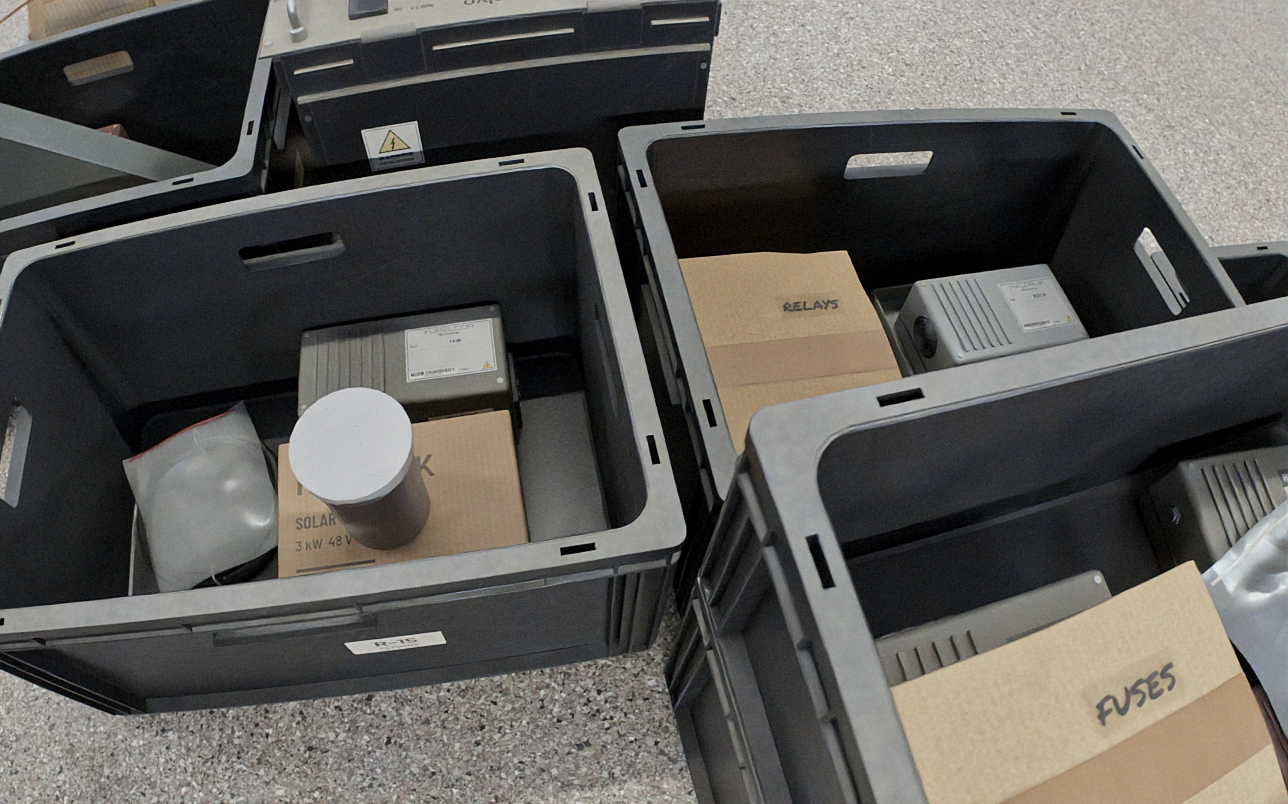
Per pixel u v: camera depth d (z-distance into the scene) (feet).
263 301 2.630
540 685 2.620
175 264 2.382
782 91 4.214
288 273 2.542
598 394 2.627
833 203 2.850
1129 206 2.620
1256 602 1.395
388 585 1.713
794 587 1.066
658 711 2.582
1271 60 4.994
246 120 2.504
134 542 2.765
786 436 1.137
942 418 1.192
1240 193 4.038
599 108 2.799
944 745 1.183
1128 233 2.656
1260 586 1.411
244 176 2.369
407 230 2.493
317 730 2.512
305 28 2.375
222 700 2.477
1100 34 4.823
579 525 2.855
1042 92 4.371
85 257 2.251
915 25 4.656
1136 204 2.579
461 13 2.399
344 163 2.763
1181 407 1.502
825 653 0.985
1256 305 1.302
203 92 3.334
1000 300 2.901
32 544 2.096
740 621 1.569
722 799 2.220
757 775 1.503
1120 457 1.686
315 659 2.278
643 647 2.627
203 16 3.001
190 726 2.489
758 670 1.555
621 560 1.786
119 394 2.827
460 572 1.733
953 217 3.024
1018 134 2.654
